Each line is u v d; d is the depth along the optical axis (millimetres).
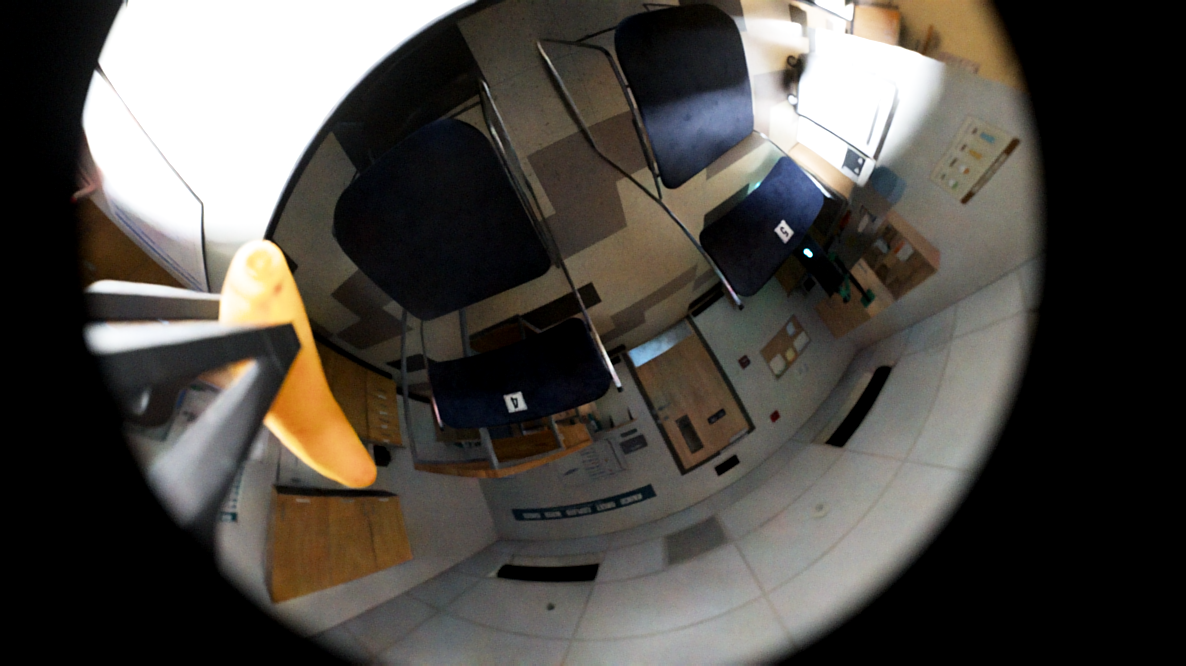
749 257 438
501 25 555
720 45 355
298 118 53
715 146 552
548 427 2110
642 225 1336
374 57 61
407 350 1457
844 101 480
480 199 452
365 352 1353
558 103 801
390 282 493
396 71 520
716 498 713
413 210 414
